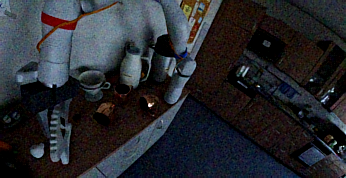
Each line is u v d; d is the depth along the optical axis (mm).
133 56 554
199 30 1458
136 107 573
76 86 252
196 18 1167
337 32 810
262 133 1602
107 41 547
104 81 508
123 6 494
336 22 704
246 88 1617
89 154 298
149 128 588
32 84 143
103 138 370
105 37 522
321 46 1011
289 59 1285
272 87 1680
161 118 677
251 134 1730
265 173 1238
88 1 184
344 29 651
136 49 567
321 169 934
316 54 1006
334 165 773
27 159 166
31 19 208
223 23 1548
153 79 797
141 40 758
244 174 1178
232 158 1376
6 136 158
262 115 1550
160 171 981
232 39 1547
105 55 587
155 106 573
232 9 1403
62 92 205
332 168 792
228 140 1666
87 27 412
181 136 1462
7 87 206
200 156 1282
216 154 1373
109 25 500
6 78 196
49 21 124
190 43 1439
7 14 134
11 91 225
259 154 1565
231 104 1836
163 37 675
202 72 1999
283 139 1383
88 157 289
